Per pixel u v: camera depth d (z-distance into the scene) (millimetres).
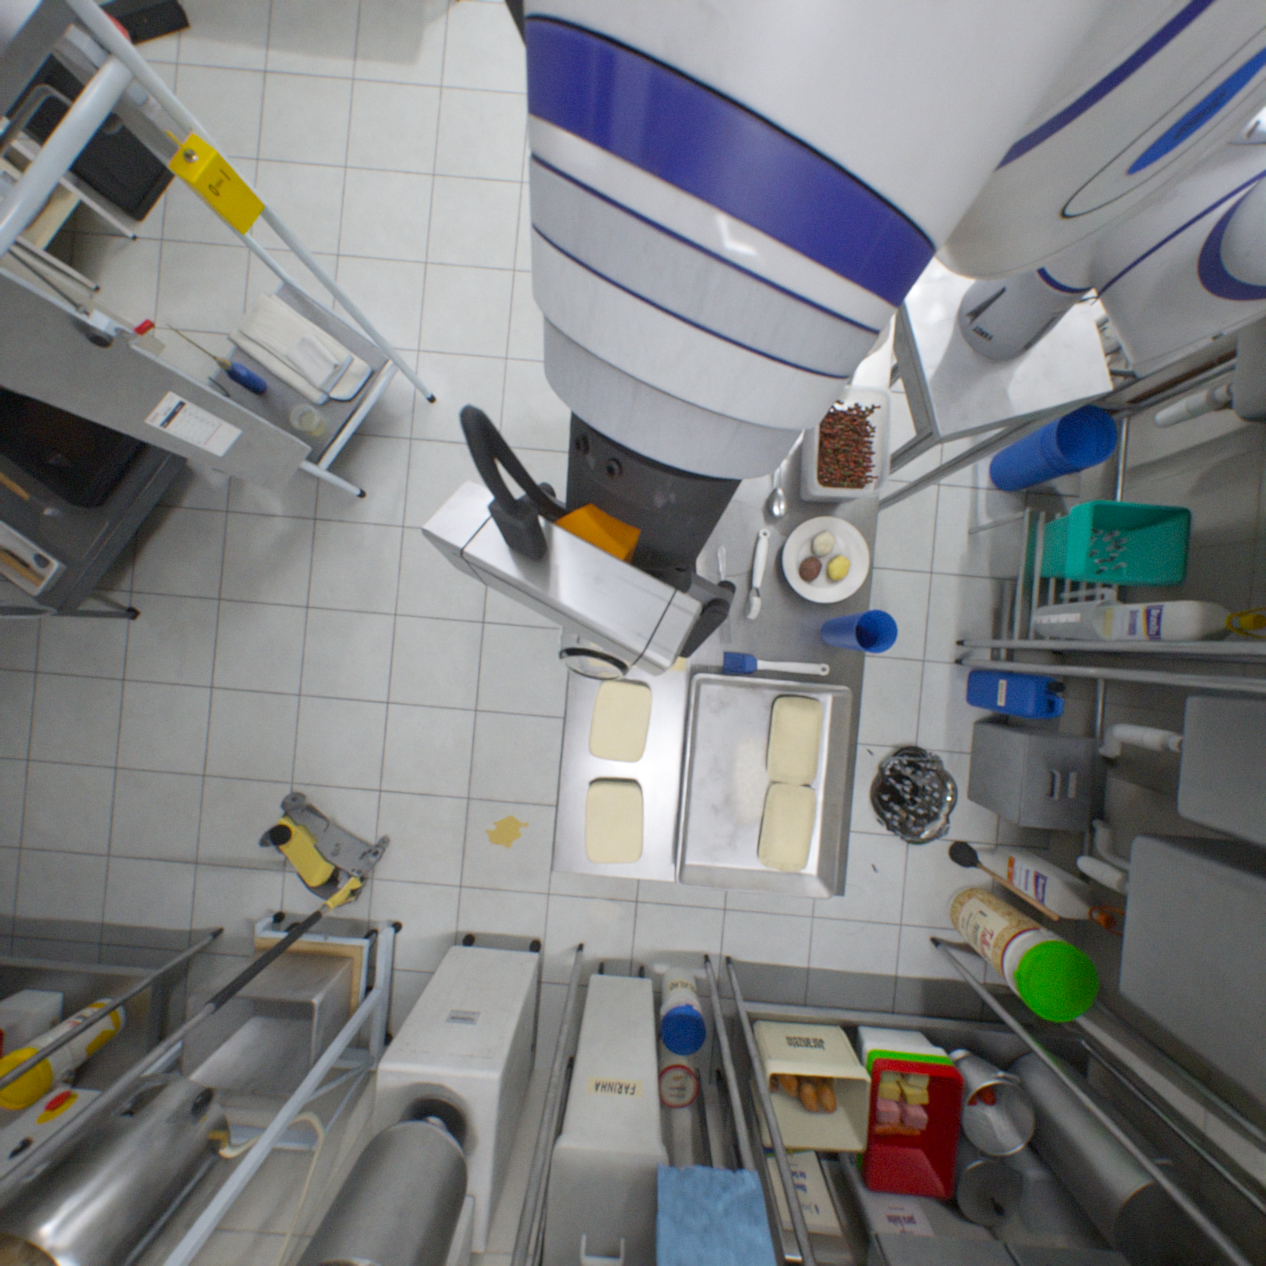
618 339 64
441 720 1464
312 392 1234
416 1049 1038
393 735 1464
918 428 702
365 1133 1242
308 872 1319
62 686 1464
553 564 91
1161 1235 930
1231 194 400
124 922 1464
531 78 53
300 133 1464
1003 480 1422
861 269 54
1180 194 421
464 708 1464
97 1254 718
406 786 1464
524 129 1464
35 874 1464
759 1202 768
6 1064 1066
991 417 658
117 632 1464
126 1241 750
